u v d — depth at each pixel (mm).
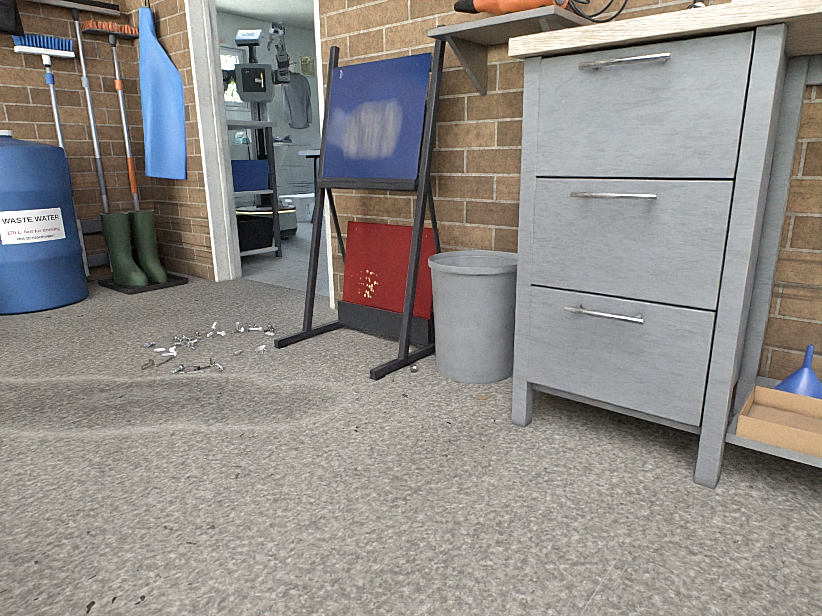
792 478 1153
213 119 2901
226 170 3006
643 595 853
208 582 892
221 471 1209
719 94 968
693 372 1095
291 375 1739
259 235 3737
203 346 2022
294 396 1585
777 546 955
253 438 1350
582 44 1062
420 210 1730
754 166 957
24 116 2790
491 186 1845
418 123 1728
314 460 1248
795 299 1368
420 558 938
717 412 1082
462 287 1572
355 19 2061
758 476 1162
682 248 1059
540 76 1165
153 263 3027
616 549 953
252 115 4546
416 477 1176
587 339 1224
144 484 1164
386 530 1010
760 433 1062
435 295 1664
